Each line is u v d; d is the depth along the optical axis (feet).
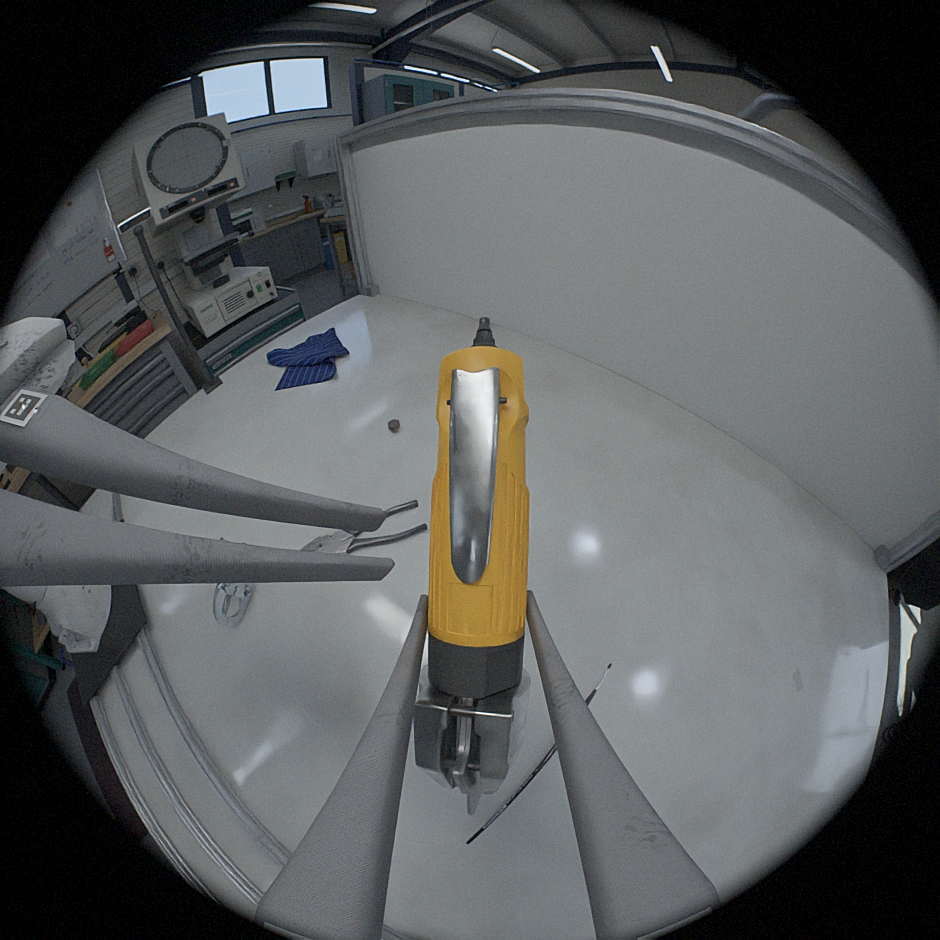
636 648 1.064
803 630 0.948
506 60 8.410
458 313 2.759
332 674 1.016
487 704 0.303
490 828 0.654
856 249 0.464
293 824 0.581
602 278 1.734
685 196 1.013
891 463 0.815
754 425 1.614
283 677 0.983
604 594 1.218
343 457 1.685
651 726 0.855
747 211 0.833
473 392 0.363
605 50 5.451
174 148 1.135
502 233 1.908
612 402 1.964
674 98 6.974
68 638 0.616
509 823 0.665
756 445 1.679
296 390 2.093
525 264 2.004
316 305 8.886
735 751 0.690
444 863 0.548
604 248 1.571
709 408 1.812
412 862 0.543
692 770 0.693
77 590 0.719
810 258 0.730
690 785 0.651
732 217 0.920
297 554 0.231
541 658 0.294
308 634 1.108
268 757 0.755
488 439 0.352
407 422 1.842
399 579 1.275
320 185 9.696
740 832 0.401
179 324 1.666
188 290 3.669
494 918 0.352
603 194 1.300
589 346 2.176
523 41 5.690
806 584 1.099
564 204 1.492
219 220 3.327
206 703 0.838
